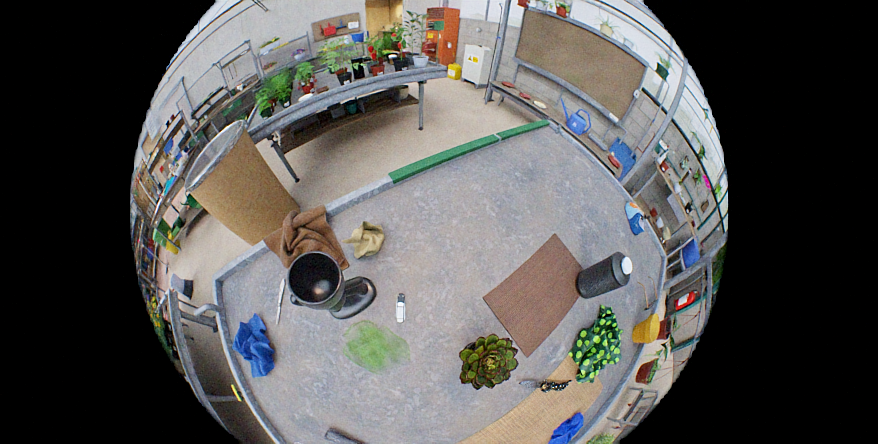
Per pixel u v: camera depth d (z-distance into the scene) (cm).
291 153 179.2
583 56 128.6
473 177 64.5
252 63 160.4
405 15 266.1
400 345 35.7
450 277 45.4
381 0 397.7
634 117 116.1
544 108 185.5
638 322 30.6
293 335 33.1
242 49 117.7
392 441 19.3
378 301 41.2
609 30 50.2
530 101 191.8
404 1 232.8
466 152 68.2
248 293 36.4
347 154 175.4
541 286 43.4
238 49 109.9
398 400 27.5
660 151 72.1
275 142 114.3
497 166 68.5
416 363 33.4
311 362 30.0
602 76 124.0
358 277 35.2
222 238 112.5
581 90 165.5
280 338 31.7
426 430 22.3
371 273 45.0
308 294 26.7
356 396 26.8
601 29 57.9
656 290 35.5
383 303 41.1
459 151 66.6
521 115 244.8
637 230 50.1
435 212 55.9
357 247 47.7
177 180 57.7
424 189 60.6
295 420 16.7
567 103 204.2
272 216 96.2
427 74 140.7
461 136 197.2
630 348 25.6
